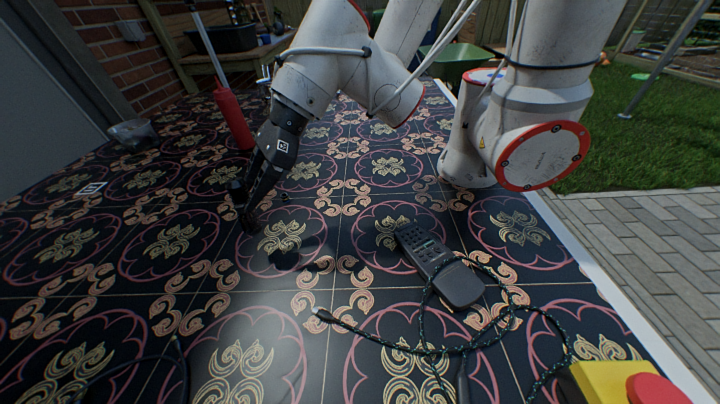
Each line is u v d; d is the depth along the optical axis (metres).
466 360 0.286
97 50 1.077
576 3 0.227
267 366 0.296
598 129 2.196
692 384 0.259
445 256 0.374
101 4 1.104
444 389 0.263
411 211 0.482
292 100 0.297
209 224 0.494
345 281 0.375
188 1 0.960
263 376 0.288
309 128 0.818
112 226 0.510
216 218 0.506
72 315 0.364
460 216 0.462
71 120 1.083
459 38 3.745
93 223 0.522
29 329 0.352
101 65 1.094
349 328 0.317
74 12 1.003
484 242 0.413
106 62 1.112
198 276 0.401
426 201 0.501
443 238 0.425
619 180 1.594
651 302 1.041
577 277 0.354
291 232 0.461
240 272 0.401
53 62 1.020
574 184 1.652
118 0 1.182
